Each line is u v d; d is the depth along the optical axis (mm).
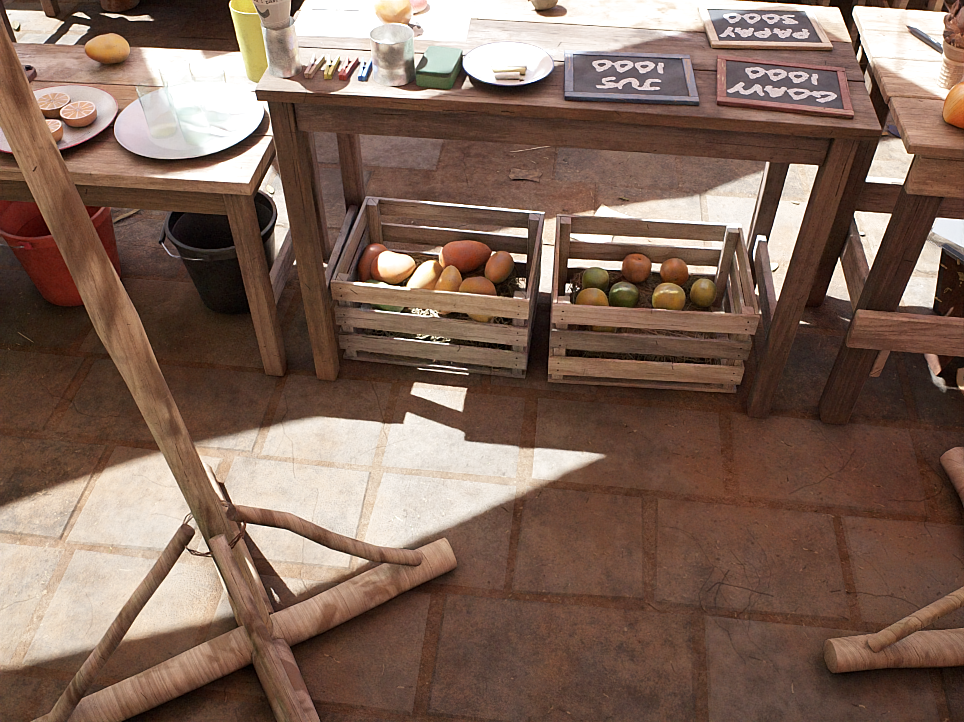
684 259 2241
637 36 1731
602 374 2092
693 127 1543
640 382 2125
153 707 1560
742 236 2127
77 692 1463
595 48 1695
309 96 1584
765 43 1697
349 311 2061
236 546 1426
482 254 2205
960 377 2133
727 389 2111
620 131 1598
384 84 1592
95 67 2054
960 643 1601
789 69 1632
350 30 1741
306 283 1924
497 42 1662
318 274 1905
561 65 1647
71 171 1759
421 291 1985
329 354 2071
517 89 1585
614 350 2035
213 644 1596
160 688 1547
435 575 1736
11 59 842
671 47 1700
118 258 2368
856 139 1522
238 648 1595
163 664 1575
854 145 1551
